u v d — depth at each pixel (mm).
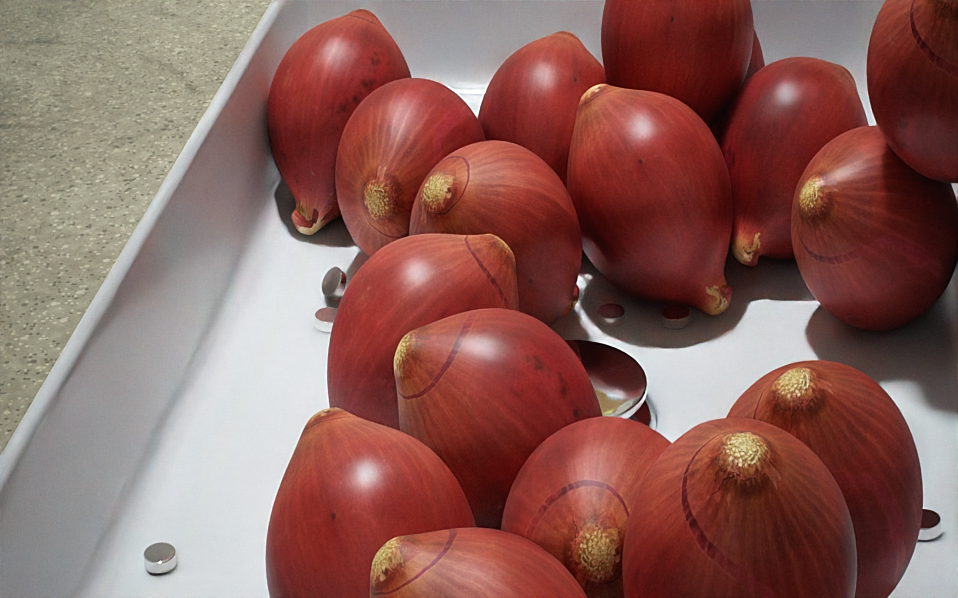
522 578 563
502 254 758
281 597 623
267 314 870
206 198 849
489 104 906
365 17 947
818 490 560
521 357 679
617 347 846
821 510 557
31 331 965
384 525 611
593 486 615
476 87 1063
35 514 654
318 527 614
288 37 989
